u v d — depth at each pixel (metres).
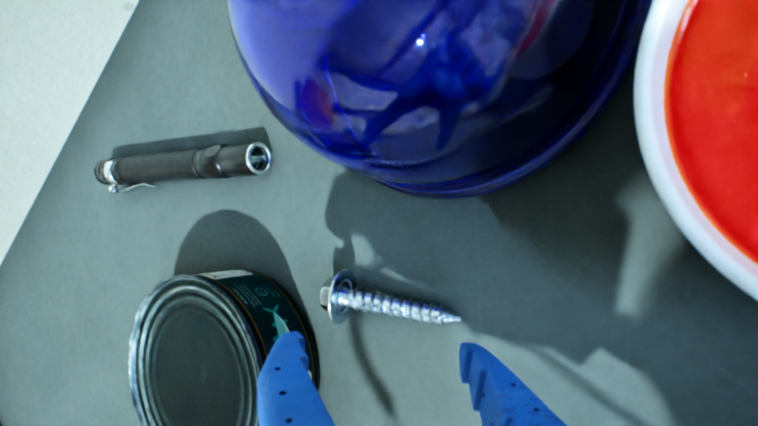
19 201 0.341
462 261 0.166
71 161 0.312
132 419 0.280
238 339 0.183
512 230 0.156
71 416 0.319
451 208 0.168
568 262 0.147
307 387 0.119
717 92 0.099
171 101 0.253
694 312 0.130
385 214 0.182
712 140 0.100
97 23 0.269
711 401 0.128
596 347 0.143
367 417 0.189
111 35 0.279
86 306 0.306
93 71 0.292
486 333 0.162
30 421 0.353
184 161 0.225
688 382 0.131
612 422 0.141
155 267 0.264
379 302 0.173
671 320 0.133
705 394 0.129
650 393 0.136
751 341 0.123
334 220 0.196
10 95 0.276
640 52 0.099
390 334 0.182
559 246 0.148
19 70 0.267
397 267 0.180
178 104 0.250
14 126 0.293
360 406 0.191
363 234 0.188
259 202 0.219
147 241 0.268
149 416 0.215
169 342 0.208
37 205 0.340
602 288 0.142
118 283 0.285
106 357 0.294
